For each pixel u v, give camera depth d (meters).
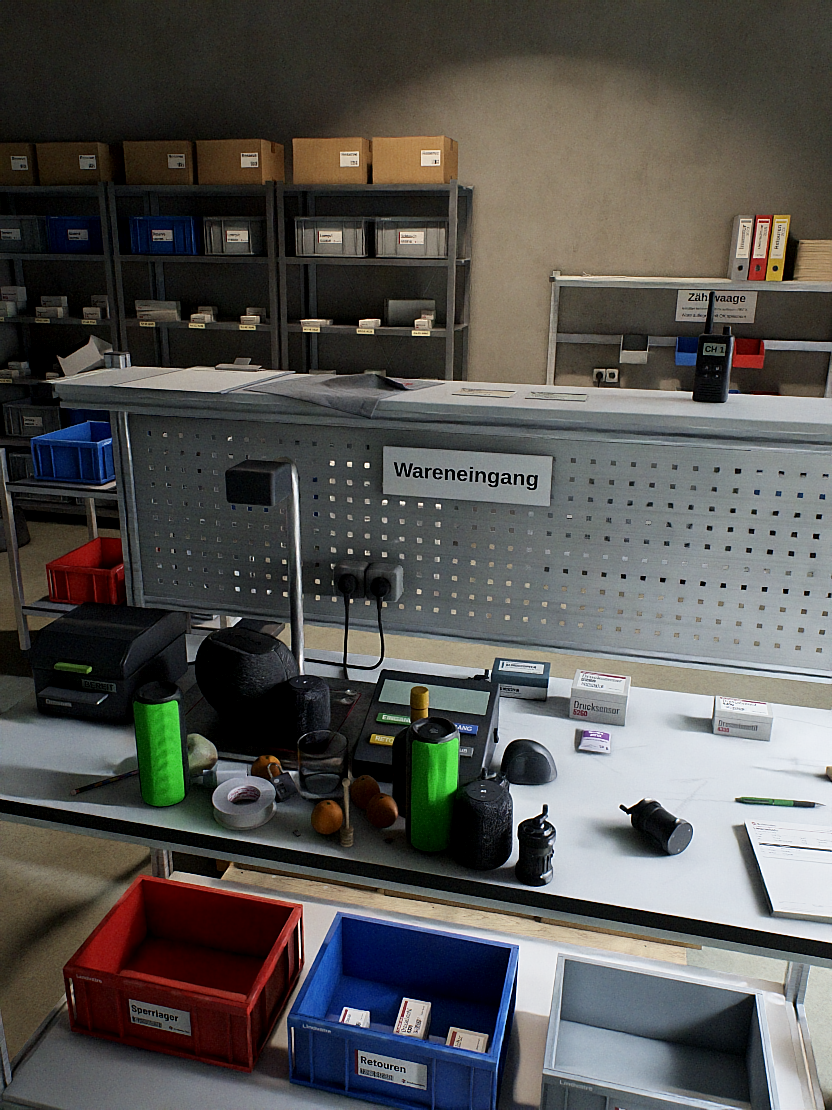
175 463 1.972
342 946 1.990
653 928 1.232
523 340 5.362
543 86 4.928
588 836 1.379
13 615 4.500
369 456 1.858
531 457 1.758
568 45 4.840
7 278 6.003
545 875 1.270
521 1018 1.921
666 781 1.526
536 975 2.036
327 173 4.947
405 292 5.446
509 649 4.185
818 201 4.775
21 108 5.684
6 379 5.723
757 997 1.765
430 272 5.375
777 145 4.744
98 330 6.016
